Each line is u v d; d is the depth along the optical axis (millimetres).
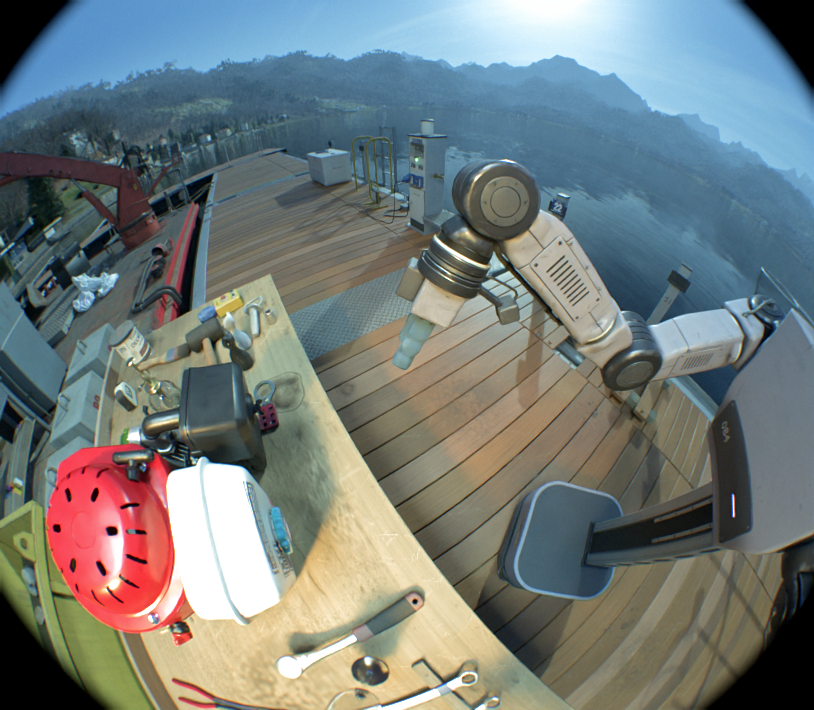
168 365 600
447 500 1072
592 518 740
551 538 719
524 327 1804
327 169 3977
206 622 213
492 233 209
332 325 1826
